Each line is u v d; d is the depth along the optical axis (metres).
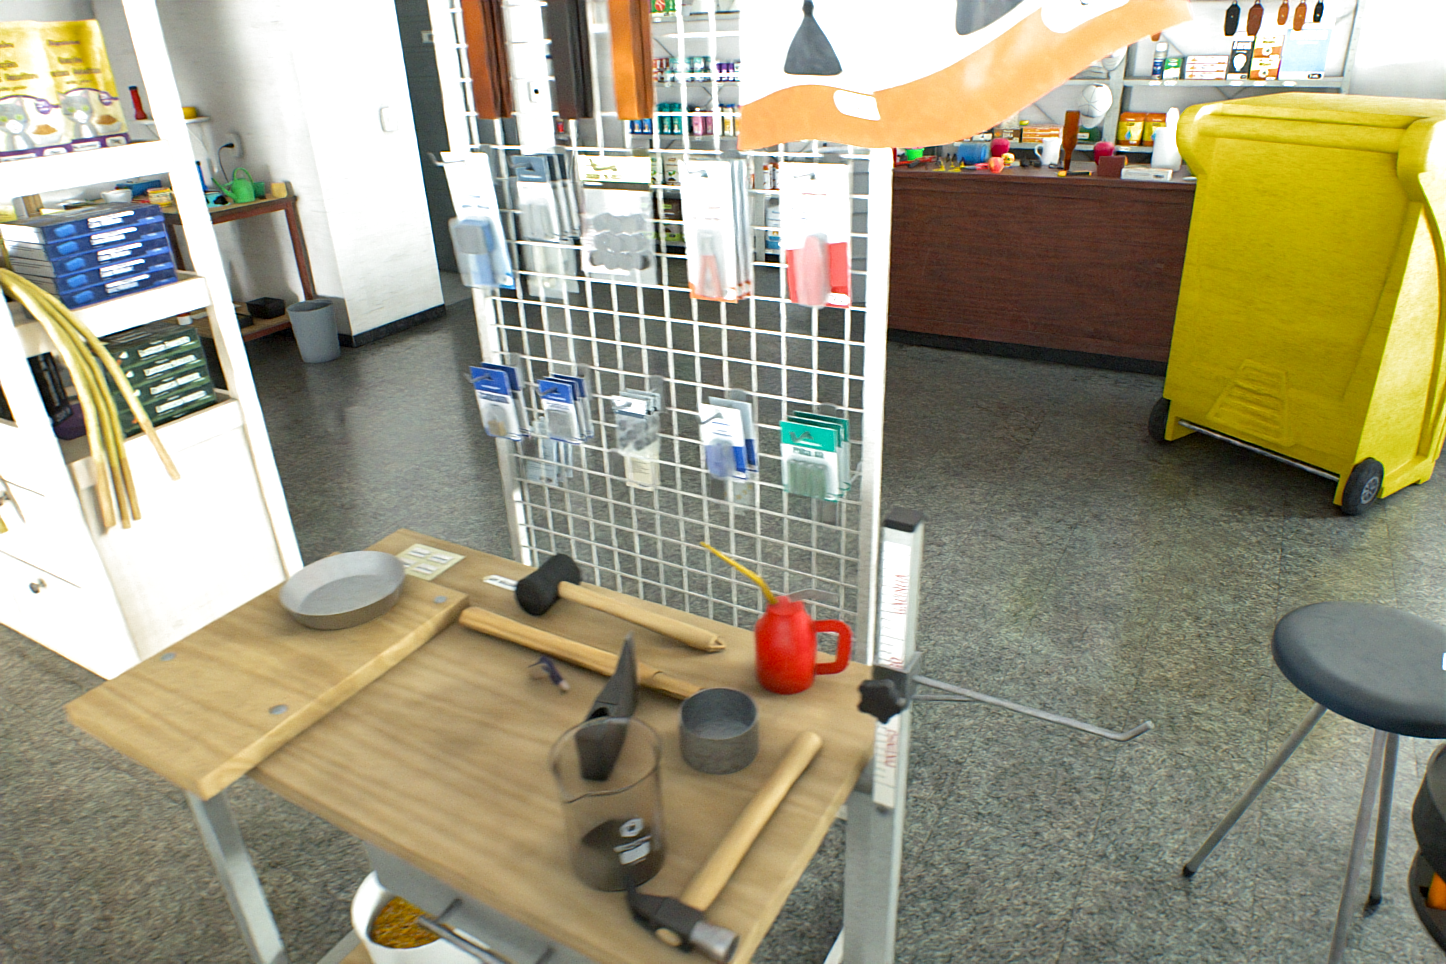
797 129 1.172
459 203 1.518
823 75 1.117
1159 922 1.806
